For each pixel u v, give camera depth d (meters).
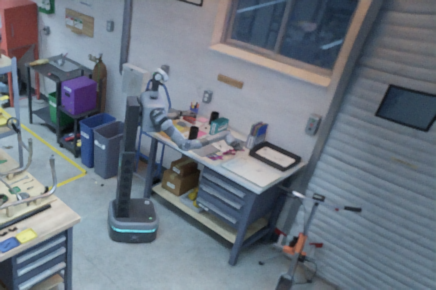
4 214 3.059
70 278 3.424
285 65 3.577
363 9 2.907
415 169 2.943
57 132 5.571
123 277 3.782
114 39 4.980
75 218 3.046
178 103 4.520
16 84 3.135
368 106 3.043
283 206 3.929
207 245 4.105
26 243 2.843
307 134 3.516
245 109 3.904
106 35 5.068
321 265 3.734
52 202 3.197
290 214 3.801
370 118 3.059
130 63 4.899
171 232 4.253
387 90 2.918
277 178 3.417
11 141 5.719
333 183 3.421
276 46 3.615
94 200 4.673
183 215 4.463
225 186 3.583
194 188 4.460
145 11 4.463
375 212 3.233
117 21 4.843
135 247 4.083
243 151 3.764
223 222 4.027
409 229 3.093
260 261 3.905
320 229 3.644
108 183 4.930
